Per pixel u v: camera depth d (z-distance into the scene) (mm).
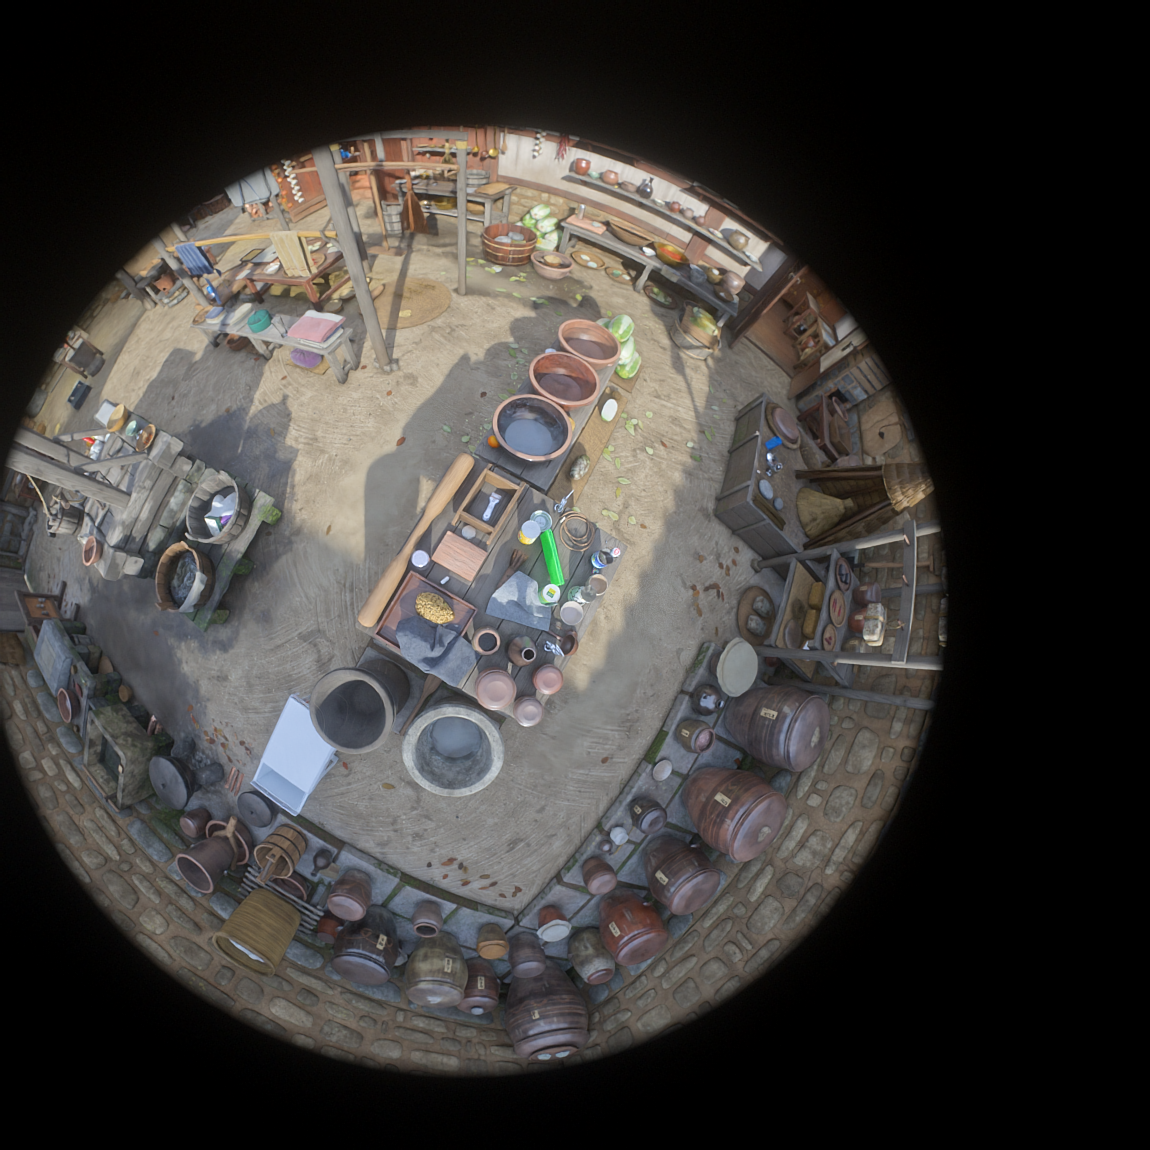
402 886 1733
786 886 867
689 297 2137
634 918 1324
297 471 2018
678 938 1213
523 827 1874
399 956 1388
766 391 2121
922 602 778
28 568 1965
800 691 1282
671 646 1955
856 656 880
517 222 2069
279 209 1392
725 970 759
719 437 2064
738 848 1084
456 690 1818
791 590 1522
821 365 1575
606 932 1353
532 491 1398
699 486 2030
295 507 2001
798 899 746
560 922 1497
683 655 1951
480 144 1286
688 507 2018
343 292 2088
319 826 1862
